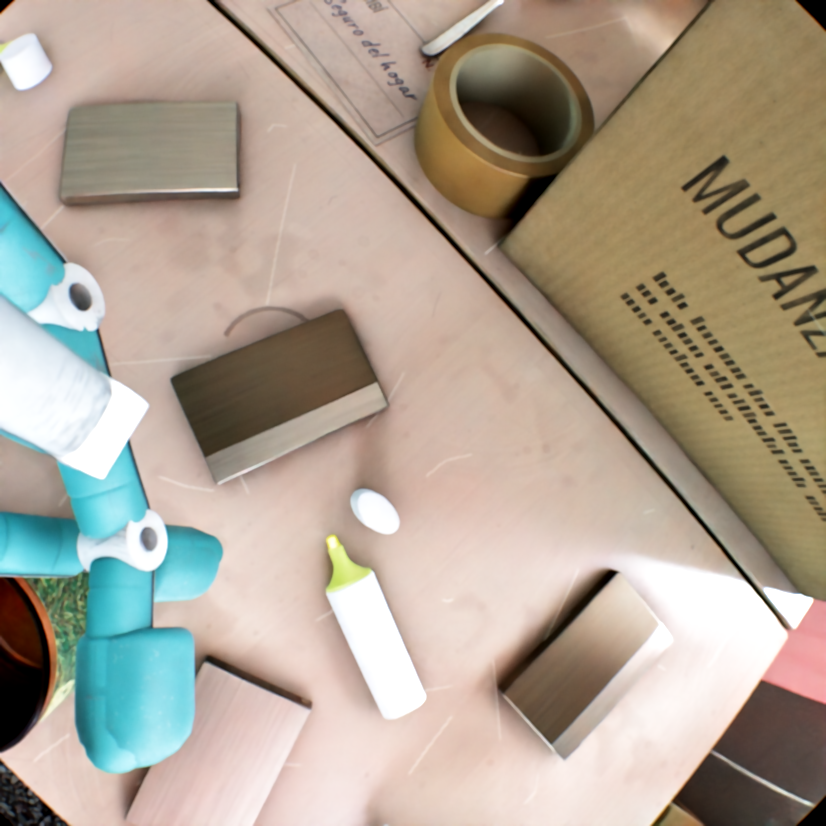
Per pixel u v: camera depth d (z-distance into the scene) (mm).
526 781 269
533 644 280
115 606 89
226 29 291
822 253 160
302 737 249
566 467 298
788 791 412
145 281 262
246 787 231
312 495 266
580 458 300
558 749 265
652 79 162
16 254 77
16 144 256
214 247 272
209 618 248
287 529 261
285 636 254
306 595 259
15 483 236
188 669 94
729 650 306
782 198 158
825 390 199
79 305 89
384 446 277
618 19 360
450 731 264
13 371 53
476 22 320
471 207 301
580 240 250
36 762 219
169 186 262
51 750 222
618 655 279
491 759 267
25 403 56
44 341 57
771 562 321
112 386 72
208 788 227
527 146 322
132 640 87
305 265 281
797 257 169
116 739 79
